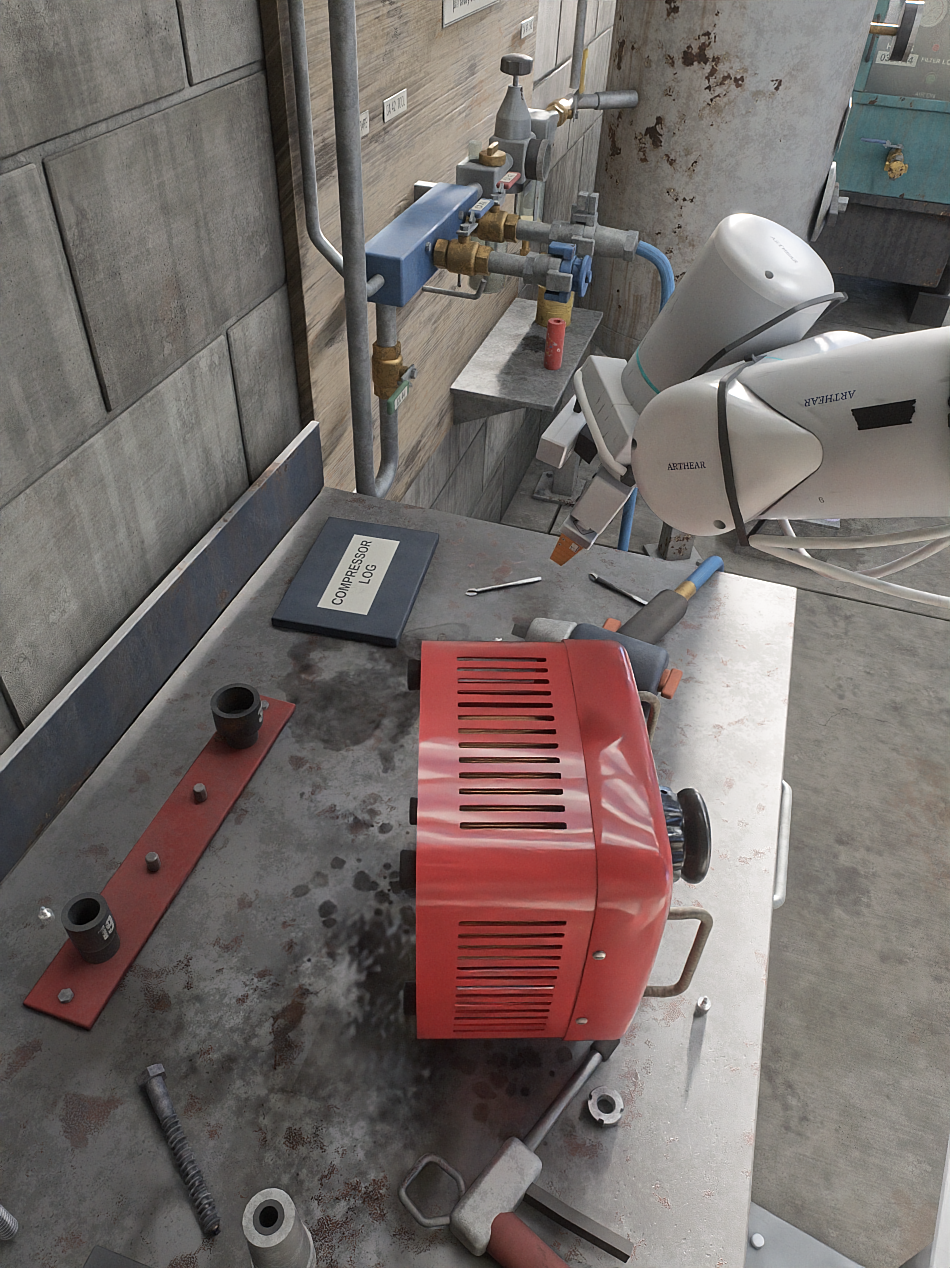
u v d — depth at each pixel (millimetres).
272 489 1112
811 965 1730
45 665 853
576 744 586
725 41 1794
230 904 780
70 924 694
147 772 881
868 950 1759
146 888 779
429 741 583
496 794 589
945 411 458
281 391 1184
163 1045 690
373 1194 621
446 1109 664
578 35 1858
